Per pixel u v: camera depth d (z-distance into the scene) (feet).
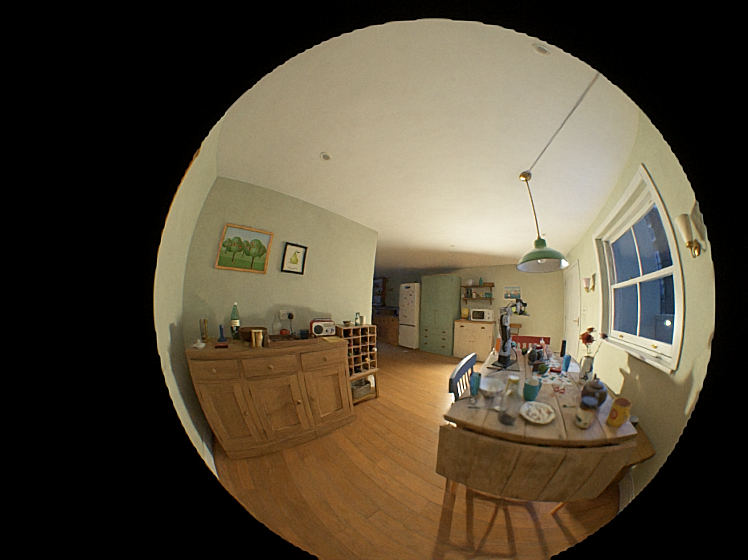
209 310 1.334
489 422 1.577
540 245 2.722
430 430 3.858
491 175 3.157
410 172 3.234
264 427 1.551
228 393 1.063
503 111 1.349
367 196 4.093
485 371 3.291
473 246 8.311
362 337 5.527
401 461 2.579
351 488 1.502
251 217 2.205
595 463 0.550
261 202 2.351
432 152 2.590
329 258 4.785
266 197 2.443
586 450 0.722
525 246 7.486
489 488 1.149
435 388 6.652
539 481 0.858
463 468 1.413
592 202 2.874
